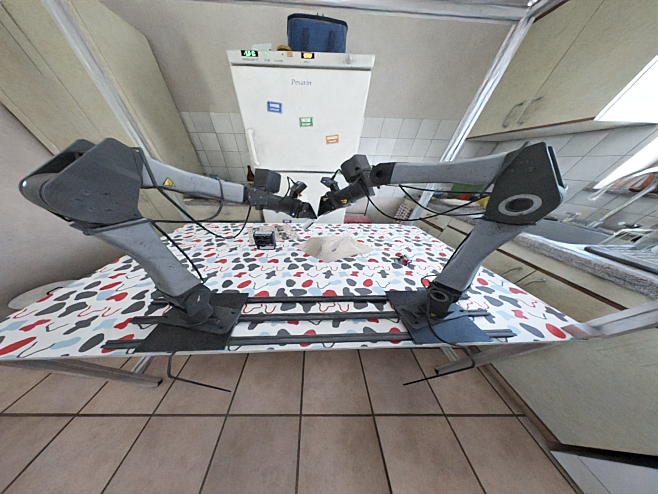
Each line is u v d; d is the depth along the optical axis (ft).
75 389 2.586
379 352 3.207
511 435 2.255
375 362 3.044
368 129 4.185
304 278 1.943
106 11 2.536
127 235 0.702
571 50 2.513
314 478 1.910
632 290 1.582
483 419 2.391
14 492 1.785
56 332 1.276
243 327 1.353
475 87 3.643
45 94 2.800
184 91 3.692
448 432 2.266
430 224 4.325
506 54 1.920
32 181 0.530
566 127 2.729
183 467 1.956
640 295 1.543
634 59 2.010
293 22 2.358
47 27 2.309
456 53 3.296
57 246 3.580
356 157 1.329
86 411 2.365
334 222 4.006
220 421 2.308
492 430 2.293
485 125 3.755
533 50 2.957
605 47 2.216
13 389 2.567
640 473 1.530
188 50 3.271
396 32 3.113
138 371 2.322
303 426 2.284
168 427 2.244
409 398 2.586
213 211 4.002
